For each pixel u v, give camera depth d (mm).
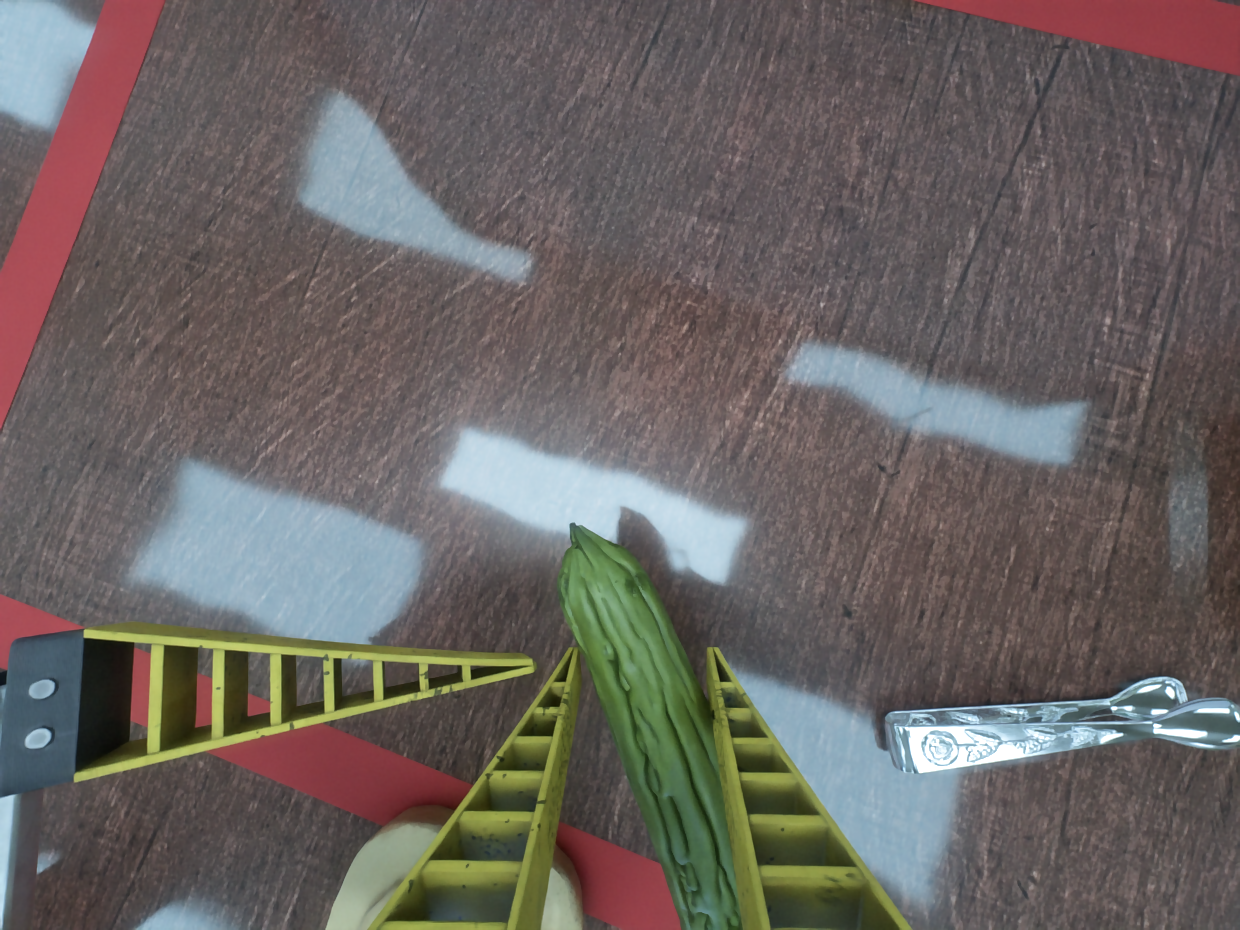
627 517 292
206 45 330
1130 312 283
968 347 287
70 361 320
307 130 321
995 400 284
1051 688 272
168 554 308
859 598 281
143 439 314
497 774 135
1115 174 289
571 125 311
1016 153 293
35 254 326
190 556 307
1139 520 275
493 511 297
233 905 291
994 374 285
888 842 272
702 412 294
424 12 322
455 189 313
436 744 290
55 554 312
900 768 260
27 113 334
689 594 287
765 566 286
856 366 290
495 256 308
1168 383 279
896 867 271
